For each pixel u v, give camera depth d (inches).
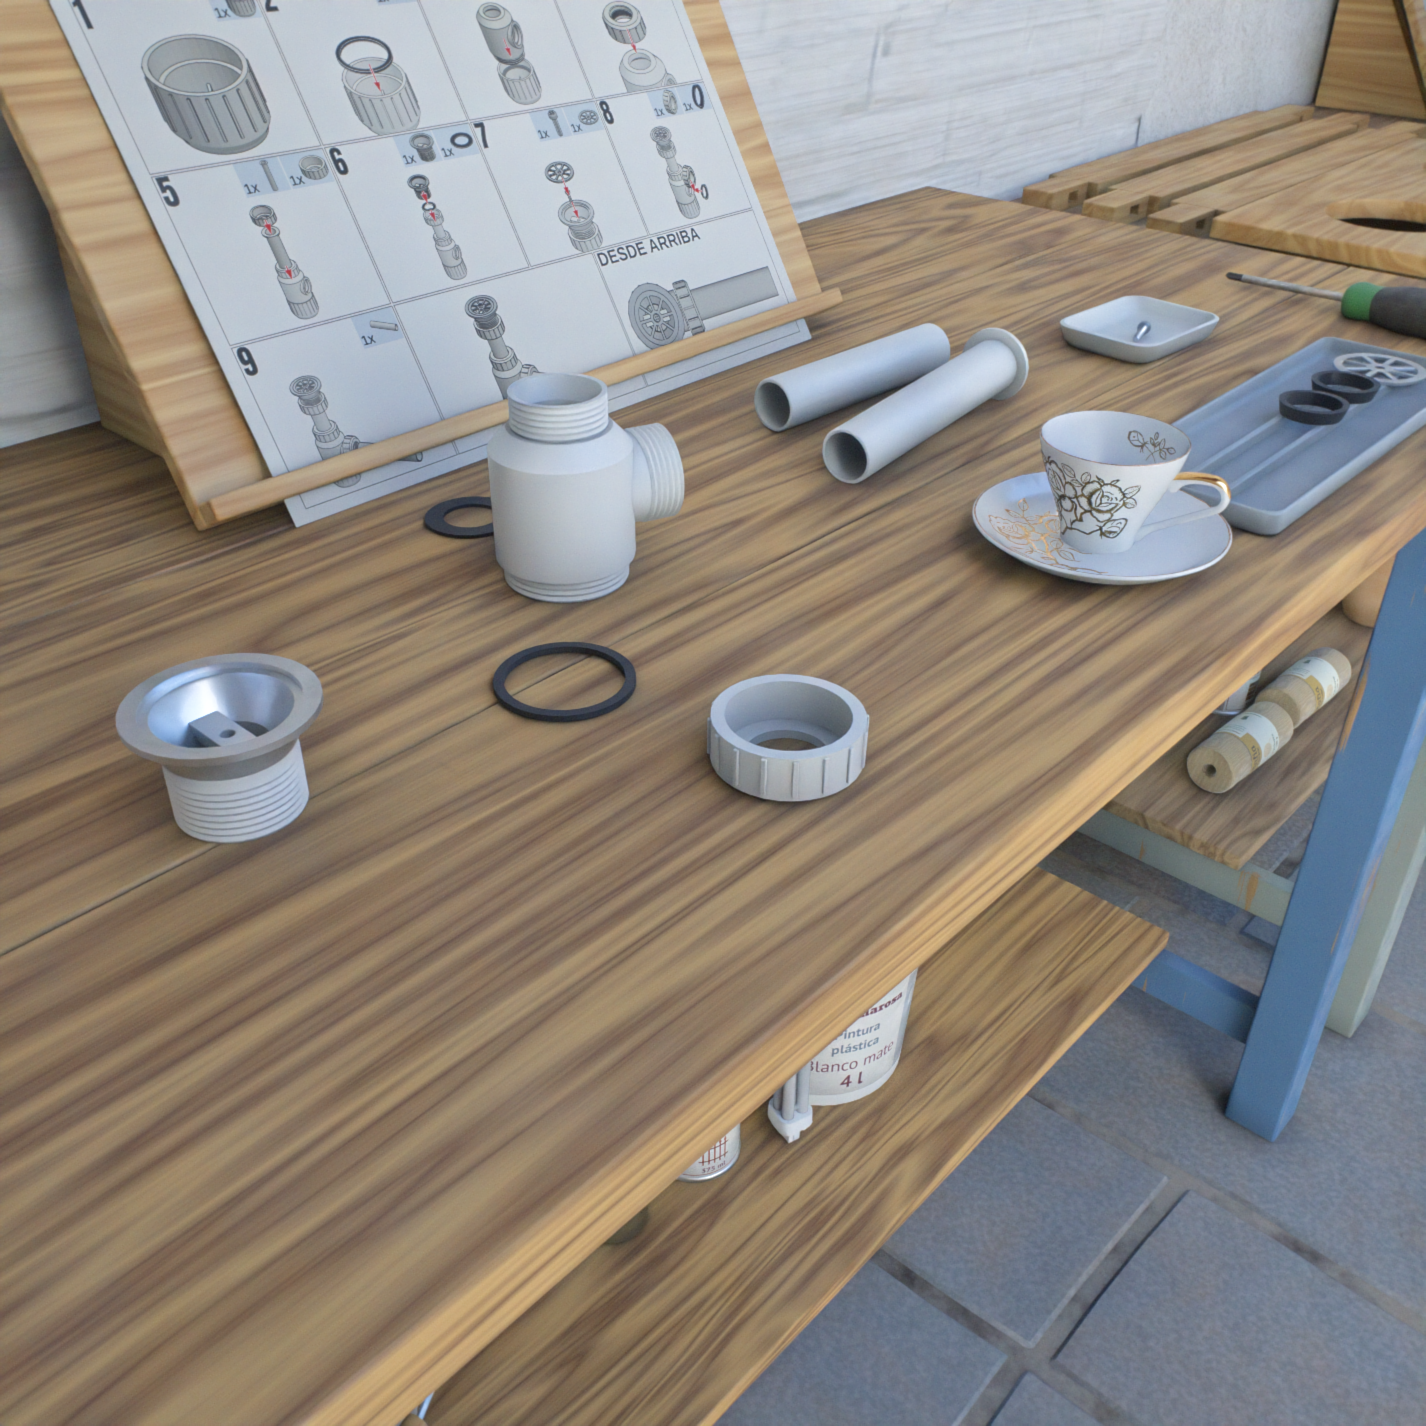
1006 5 55.15
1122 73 63.17
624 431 26.42
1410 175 58.19
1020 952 58.72
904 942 19.30
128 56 28.13
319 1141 15.89
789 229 40.06
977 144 56.76
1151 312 40.87
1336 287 44.06
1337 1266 54.03
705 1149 17.18
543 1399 42.24
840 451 31.75
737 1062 16.97
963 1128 50.93
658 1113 16.26
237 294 28.95
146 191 28.02
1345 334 40.21
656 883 19.69
